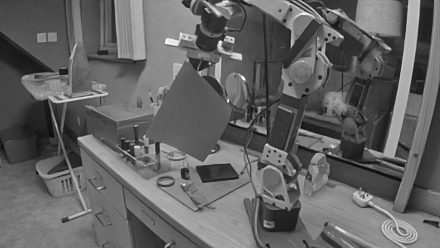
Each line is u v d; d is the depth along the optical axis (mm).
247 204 694
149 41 1469
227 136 1161
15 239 1375
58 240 1450
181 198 722
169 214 659
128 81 1725
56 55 2306
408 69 593
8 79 2526
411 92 599
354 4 652
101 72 2023
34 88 1463
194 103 818
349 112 732
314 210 690
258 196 585
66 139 3016
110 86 1943
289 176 547
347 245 427
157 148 855
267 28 864
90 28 2263
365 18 641
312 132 830
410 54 581
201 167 881
